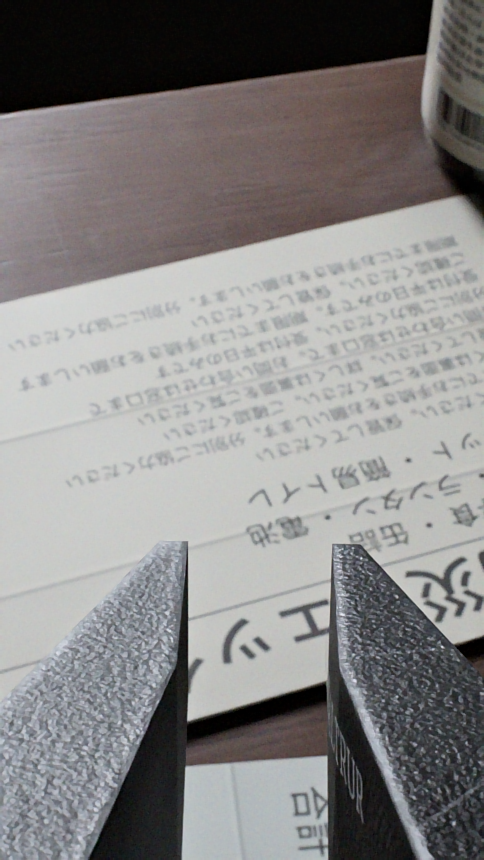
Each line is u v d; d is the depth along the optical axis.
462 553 0.593
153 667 0.109
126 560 0.587
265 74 1.792
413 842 0.094
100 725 0.104
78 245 0.664
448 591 0.585
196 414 0.621
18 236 0.665
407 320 0.648
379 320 0.647
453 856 0.093
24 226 0.668
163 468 0.608
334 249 0.665
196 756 0.552
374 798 0.102
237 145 0.694
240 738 0.556
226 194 0.680
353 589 0.118
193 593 0.581
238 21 1.833
